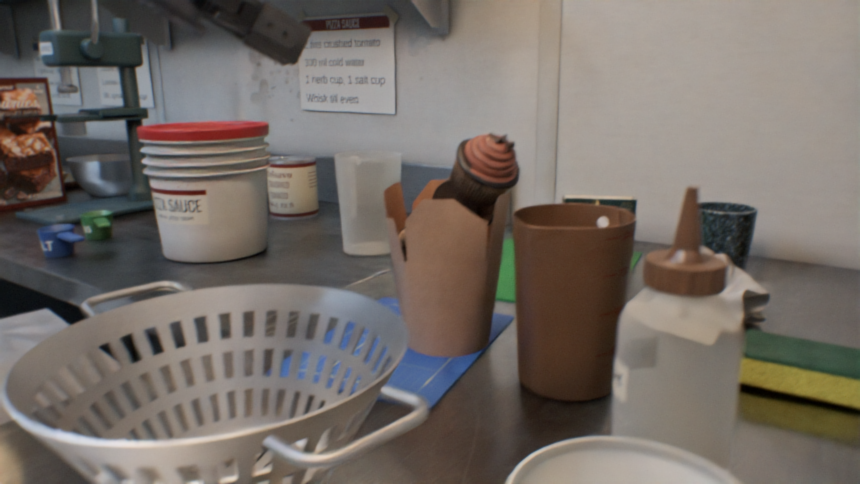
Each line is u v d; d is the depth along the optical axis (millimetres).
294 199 1297
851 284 869
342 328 480
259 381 489
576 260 527
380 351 437
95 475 326
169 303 485
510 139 1222
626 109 1085
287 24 499
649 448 327
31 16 2153
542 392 574
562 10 1111
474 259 620
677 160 1055
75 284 932
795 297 822
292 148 1568
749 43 960
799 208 968
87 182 1560
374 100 1384
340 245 1105
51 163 1519
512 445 502
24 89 1449
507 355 663
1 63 2348
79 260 1035
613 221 599
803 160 952
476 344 659
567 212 621
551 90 1151
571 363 555
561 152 1168
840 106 911
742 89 978
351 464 480
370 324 462
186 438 461
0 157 1425
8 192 1448
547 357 560
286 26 492
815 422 529
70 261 1030
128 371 449
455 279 624
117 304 873
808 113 935
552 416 543
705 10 984
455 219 604
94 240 1163
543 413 548
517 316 587
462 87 1258
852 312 768
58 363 406
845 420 531
